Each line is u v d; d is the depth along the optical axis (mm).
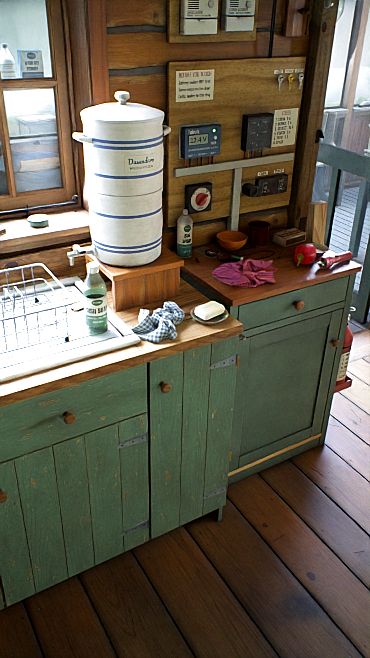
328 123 5257
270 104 2128
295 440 2453
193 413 1813
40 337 1637
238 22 1878
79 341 1628
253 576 1990
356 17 5177
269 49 2017
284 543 2112
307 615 1872
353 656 1762
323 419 2493
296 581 1978
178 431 1814
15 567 1710
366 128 5861
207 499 2057
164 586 1951
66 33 1806
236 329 1728
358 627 1842
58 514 1704
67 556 1807
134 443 1733
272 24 1978
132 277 1759
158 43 1833
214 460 1977
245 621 1850
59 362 1512
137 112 1568
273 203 2351
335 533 2157
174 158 2021
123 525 1881
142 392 1658
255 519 2205
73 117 1932
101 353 1570
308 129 2234
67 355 1536
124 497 1822
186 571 2002
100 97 1795
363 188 3596
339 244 4663
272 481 2379
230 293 1911
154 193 1679
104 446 1676
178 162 2037
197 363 1721
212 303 1748
